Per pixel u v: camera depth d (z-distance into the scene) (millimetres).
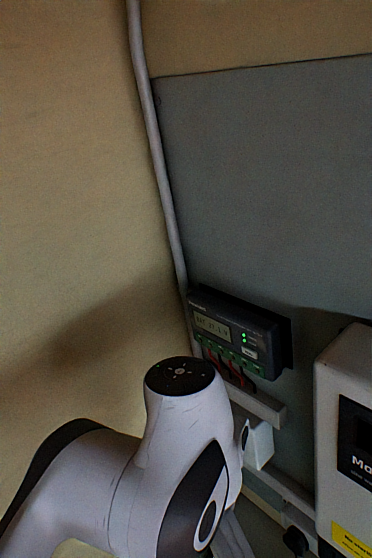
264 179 515
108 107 597
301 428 705
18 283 574
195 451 352
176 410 357
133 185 663
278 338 599
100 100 585
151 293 754
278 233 539
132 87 615
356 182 427
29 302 593
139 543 313
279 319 607
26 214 556
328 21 392
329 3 385
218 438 388
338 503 535
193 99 543
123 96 608
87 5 537
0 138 508
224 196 583
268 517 1004
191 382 372
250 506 1034
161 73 590
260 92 462
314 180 463
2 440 623
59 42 526
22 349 605
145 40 583
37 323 611
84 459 357
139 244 704
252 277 619
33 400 642
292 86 431
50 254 596
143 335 769
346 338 469
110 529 324
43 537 344
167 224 685
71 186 590
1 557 312
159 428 352
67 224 601
